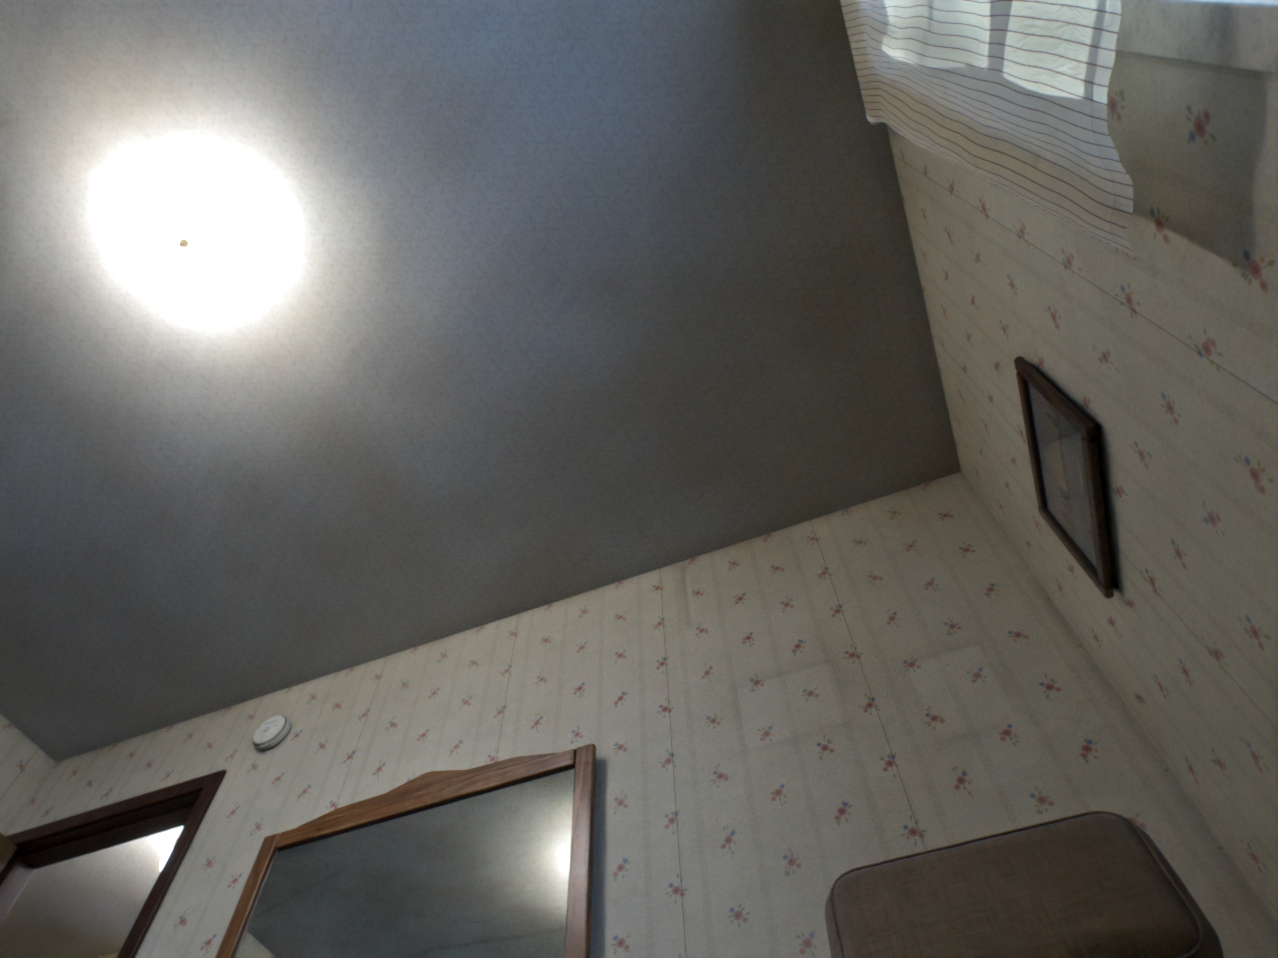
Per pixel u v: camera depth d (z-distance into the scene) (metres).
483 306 2.329
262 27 1.964
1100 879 1.214
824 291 2.321
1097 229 0.951
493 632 2.880
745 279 2.300
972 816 1.716
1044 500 1.775
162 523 2.693
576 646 2.648
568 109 2.067
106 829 2.856
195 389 2.448
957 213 1.766
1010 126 1.088
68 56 1.989
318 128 2.081
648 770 2.132
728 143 2.115
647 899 1.839
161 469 2.588
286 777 2.660
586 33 1.981
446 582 2.836
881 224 2.227
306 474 2.605
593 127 2.090
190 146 2.099
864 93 1.742
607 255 2.259
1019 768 1.763
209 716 3.127
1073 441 1.488
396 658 2.974
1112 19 0.800
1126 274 1.120
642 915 1.813
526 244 2.240
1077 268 1.267
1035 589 2.138
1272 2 0.690
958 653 2.065
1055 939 1.162
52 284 2.278
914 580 2.326
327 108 2.058
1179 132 0.895
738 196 2.183
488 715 2.538
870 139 2.115
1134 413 1.242
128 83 2.022
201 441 2.538
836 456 2.600
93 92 2.031
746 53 2.008
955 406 2.406
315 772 2.626
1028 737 1.812
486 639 2.862
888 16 1.488
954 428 2.521
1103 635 1.760
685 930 1.749
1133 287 1.113
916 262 2.279
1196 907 1.170
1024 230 1.426
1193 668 1.348
